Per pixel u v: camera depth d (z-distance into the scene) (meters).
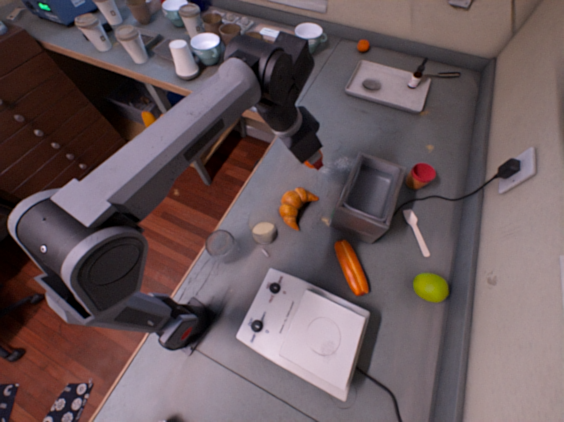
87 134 1.366
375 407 0.457
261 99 0.295
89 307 0.186
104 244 0.169
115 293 0.202
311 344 0.425
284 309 0.470
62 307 0.199
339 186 0.693
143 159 0.196
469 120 0.819
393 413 0.453
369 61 0.977
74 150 1.336
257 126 1.869
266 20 1.128
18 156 1.124
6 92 1.008
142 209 0.205
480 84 0.895
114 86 1.846
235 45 0.262
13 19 1.111
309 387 0.472
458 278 0.548
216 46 0.895
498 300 0.434
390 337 0.512
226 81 0.245
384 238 0.618
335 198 0.674
